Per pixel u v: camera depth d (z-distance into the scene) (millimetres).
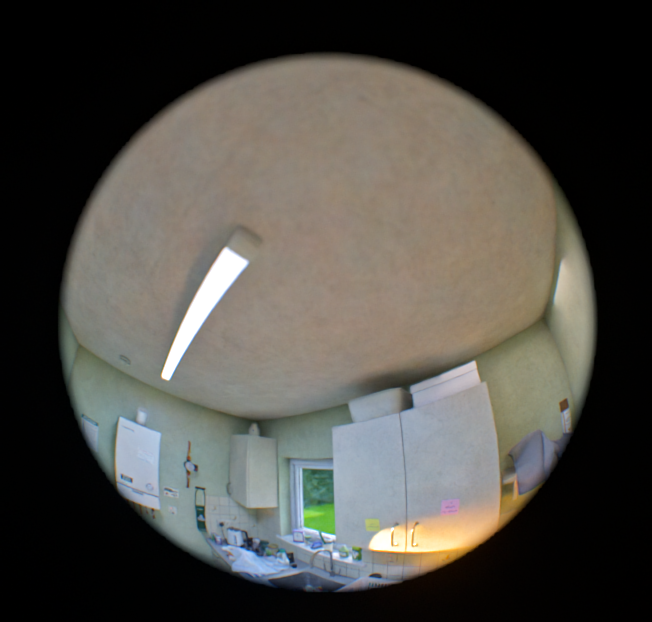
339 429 1021
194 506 1077
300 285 541
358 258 476
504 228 362
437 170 287
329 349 808
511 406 684
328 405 1488
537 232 337
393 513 591
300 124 230
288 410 1622
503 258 440
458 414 653
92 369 913
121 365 1078
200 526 957
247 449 1515
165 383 1269
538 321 708
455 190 315
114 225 291
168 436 1316
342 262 485
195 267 464
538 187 228
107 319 604
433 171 291
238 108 184
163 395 1471
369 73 138
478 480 450
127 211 280
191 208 333
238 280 514
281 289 550
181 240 392
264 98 177
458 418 645
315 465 1522
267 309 612
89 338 756
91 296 467
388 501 642
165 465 1130
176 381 1192
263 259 468
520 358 742
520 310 637
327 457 1337
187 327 576
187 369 996
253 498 1267
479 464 485
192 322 556
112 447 778
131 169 200
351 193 347
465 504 422
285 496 1459
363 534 596
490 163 239
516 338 796
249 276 506
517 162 205
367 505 688
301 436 1607
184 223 358
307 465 1575
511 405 687
